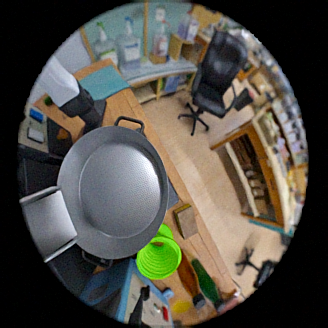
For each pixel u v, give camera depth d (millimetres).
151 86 1269
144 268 154
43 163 124
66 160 141
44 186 111
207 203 1160
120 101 312
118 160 222
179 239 253
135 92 1193
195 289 217
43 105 242
